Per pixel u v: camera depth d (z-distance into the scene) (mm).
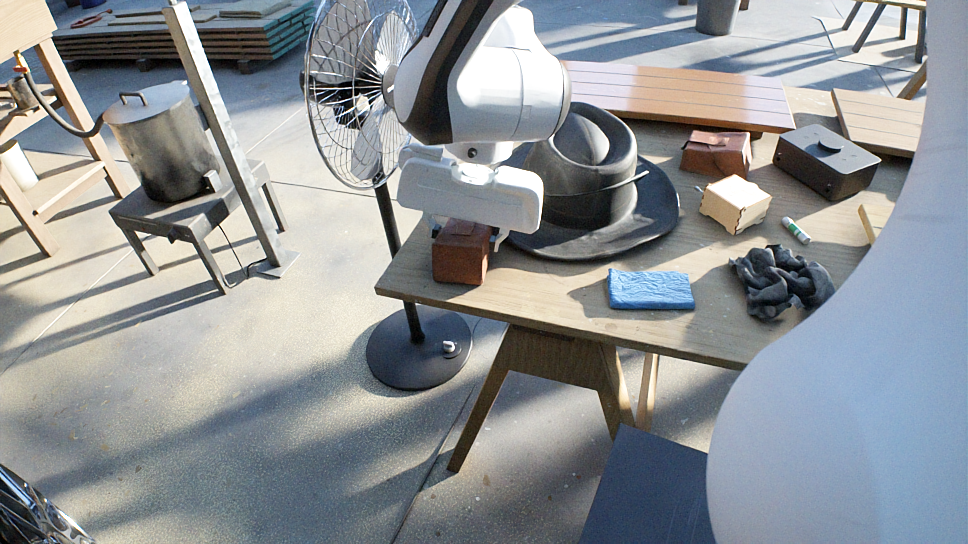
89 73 3910
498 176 669
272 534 1181
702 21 3395
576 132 756
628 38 3429
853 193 817
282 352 1601
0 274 2006
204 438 1385
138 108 1511
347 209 2153
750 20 3629
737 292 674
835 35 3357
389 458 1315
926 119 151
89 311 1797
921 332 116
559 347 841
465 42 416
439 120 480
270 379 1526
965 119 127
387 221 1219
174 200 1683
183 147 1606
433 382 1464
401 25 976
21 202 1900
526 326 677
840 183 772
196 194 1730
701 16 3384
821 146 813
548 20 3808
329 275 1854
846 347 128
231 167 1609
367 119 967
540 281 715
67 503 1243
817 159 795
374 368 1512
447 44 421
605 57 3195
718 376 1427
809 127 869
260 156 2552
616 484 482
